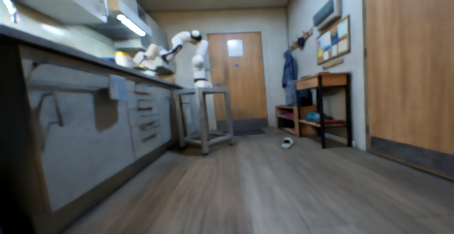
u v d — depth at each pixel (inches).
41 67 20.78
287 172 37.92
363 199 26.77
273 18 97.91
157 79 51.96
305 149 54.22
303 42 78.66
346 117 53.85
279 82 101.27
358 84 48.94
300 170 38.62
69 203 24.99
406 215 22.76
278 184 32.80
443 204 24.47
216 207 26.69
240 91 100.73
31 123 19.38
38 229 20.67
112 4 47.70
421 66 33.43
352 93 52.32
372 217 22.75
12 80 18.82
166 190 32.93
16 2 35.56
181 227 22.81
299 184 32.39
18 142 19.43
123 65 38.35
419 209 23.77
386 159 42.56
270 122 102.59
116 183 35.12
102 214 26.60
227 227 22.34
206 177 37.64
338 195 28.18
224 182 34.81
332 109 63.23
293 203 26.65
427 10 31.43
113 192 33.40
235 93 100.70
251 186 32.58
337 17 54.72
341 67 56.12
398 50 37.52
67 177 22.72
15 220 25.98
